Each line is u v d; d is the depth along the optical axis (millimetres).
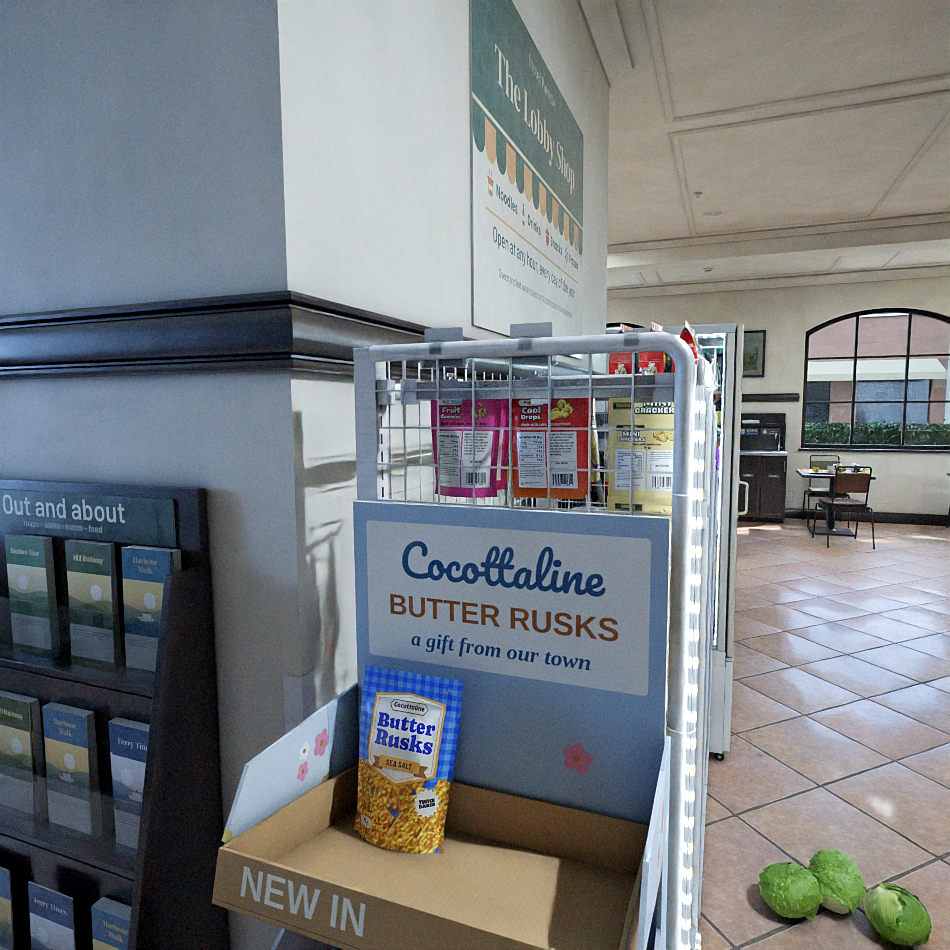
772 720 3100
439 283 1373
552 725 766
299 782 750
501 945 512
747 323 8644
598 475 1034
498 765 797
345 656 1071
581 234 2617
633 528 709
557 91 2201
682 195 5086
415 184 1256
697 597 738
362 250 1083
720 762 2738
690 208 5422
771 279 8419
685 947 781
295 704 966
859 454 8311
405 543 815
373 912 554
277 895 588
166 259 978
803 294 8371
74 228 1041
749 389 8712
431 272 1335
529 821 774
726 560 2642
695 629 741
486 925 604
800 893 1847
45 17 1020
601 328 3127
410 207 1240
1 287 1117
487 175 1600
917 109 3650
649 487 796
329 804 785
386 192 1152
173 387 996
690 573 741
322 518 998
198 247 953
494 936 515
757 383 8669
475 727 804
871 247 5941
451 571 795
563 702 758
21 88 1054
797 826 2318
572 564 738
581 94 2575
